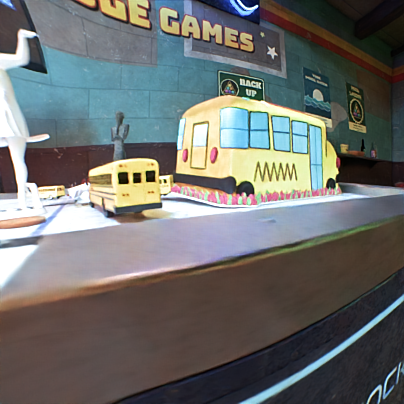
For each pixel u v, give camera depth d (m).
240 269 0.095
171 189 0.486
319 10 2.188
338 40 2.404
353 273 0.140
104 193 0.295
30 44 0.816
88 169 1.403
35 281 0.066
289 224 0.147
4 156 1.148
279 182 0.435
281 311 0.111
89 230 0.139
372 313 0.169
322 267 0.121
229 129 0.358
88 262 0.085
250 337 0.104
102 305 0.070
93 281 0.070
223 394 0.102
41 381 0.062
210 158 0.392
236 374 0.104
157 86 1.534
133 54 1.402
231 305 0.095
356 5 2.292
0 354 0.057
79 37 1.237
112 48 1.330
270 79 1.996
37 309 0.059
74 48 1.232
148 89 1.507
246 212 0.193
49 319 0.061
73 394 0.067
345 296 0.140
